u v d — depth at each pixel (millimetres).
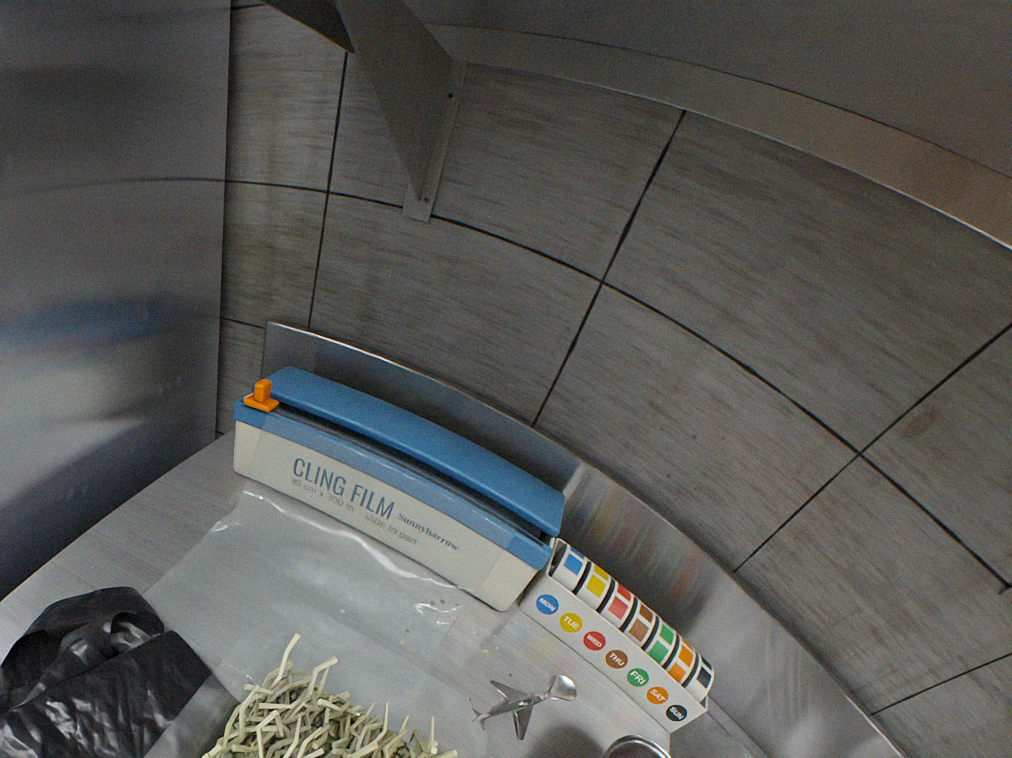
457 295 327
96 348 395
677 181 120
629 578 404
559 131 143
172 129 235
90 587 447
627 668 378
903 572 149
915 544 132
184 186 299
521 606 439
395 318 391
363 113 209
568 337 285
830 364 124
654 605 398
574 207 185
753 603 290
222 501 506
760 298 135
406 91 143
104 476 539
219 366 588
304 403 426
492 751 370
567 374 315
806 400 154
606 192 159
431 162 220
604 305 236
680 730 378
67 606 402
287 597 441
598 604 375
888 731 211
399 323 393
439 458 387
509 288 286
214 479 526
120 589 412
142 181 269
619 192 153
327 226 337
